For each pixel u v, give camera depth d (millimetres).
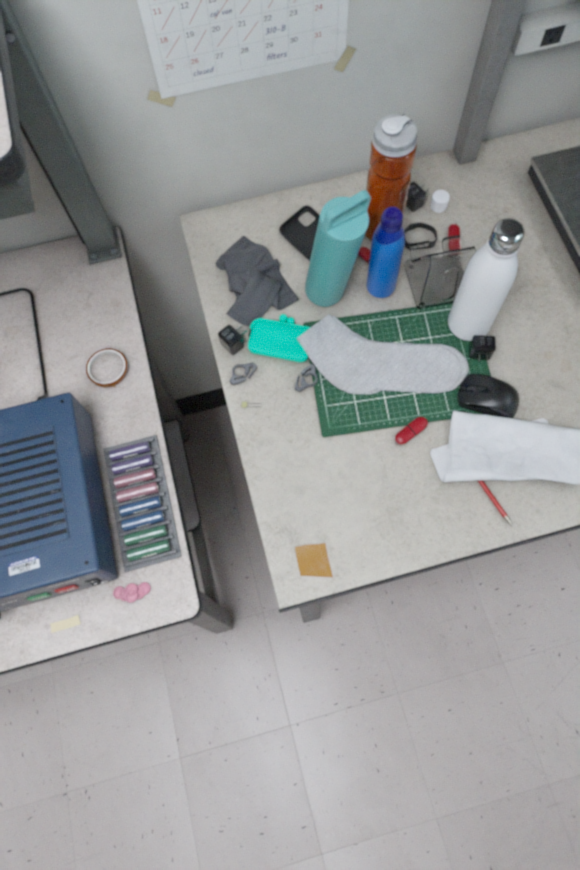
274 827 1630
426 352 1083
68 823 1650
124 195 1157
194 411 2047
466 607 1805
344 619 1805
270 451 1038
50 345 1123
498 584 1825
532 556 1849
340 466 1024
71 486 921
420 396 1060
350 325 1113
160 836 1632
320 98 1077
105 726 1728
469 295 977
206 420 2038
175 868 1606
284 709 1727
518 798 1634
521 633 1775
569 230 1117
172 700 1745
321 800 1647
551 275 1138
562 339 1092
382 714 1714
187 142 1086
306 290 1114
